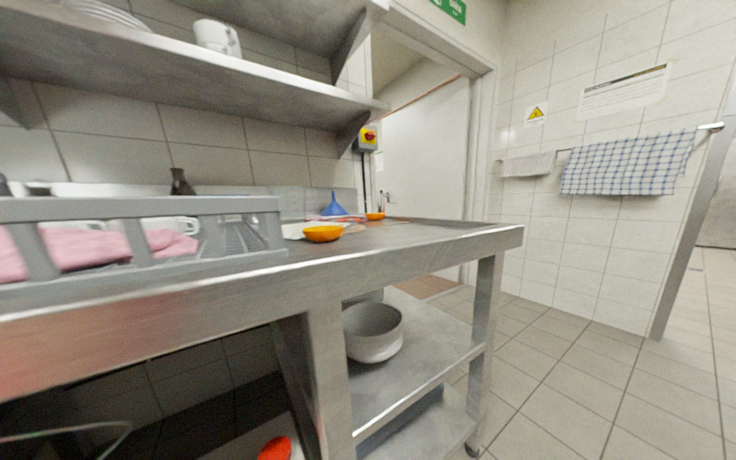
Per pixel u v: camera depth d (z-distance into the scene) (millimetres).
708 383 837
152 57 412
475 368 542
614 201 1120
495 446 639
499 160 1474
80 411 626
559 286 1383
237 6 594
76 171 543
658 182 947
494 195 1616
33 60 414
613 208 1127
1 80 451
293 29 677
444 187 1803
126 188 585
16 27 337
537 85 1292
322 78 826
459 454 621
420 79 1973
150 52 398
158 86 513
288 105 628
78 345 125
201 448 650
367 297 635
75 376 127
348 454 308
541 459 605
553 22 1186
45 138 509
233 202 196
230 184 726
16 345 113
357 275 228
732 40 802
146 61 423
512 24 1338
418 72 1977
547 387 834
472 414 578
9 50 386
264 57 713
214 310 160
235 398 814
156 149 614
